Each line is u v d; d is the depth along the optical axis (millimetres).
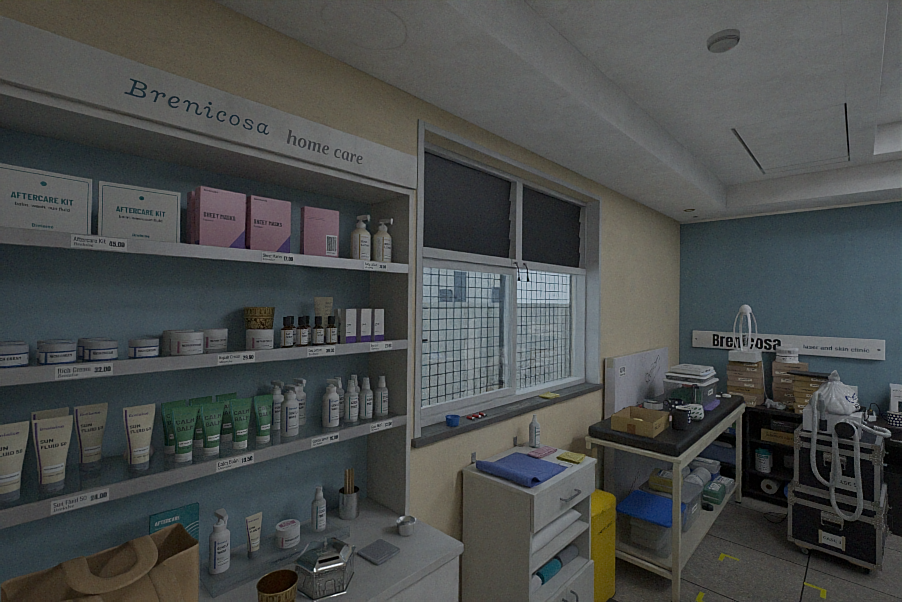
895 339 3336
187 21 1173
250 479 1272
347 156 1240
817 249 3661
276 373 1328
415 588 1154
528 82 1649
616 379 3027
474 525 1909
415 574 1138
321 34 1367
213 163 1124
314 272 1420
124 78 864
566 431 2703
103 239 853
